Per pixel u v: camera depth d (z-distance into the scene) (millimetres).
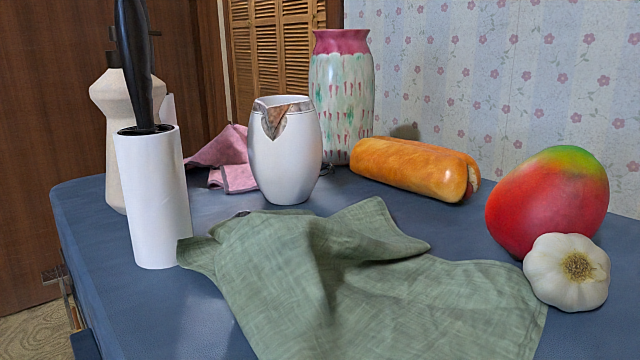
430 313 248
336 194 450
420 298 265
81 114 1347
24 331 1278
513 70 605
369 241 276
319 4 2707
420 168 410
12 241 1302
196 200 442
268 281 232
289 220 250
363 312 236
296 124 384
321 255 263
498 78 626
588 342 225
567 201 269
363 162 461
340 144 531
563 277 242
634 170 508
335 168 540
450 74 691
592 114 533
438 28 691
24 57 1216
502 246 304
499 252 322
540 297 248
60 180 1351
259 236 246
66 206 433
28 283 1357
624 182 520
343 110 516
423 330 228
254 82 3606
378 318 231
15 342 1230
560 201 270
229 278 236
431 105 735
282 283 230
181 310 261
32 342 1230
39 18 1218
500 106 632
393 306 249
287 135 382
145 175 286
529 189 284
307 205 422
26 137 1264
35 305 1386
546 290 243
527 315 242
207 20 1582
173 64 1501
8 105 1218
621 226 360
